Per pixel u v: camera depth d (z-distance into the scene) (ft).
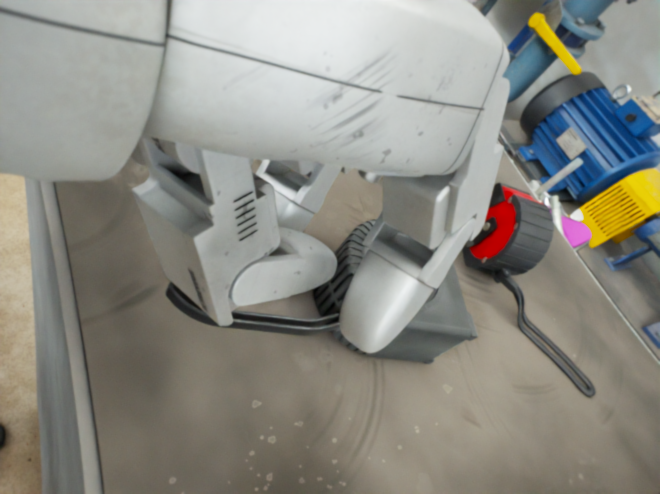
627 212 5.084
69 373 0.780
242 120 0.252
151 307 0.837
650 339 4.767
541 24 5.185
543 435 1.055
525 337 1.203
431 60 0.279
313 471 0.803
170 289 0.760
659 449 1.180
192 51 0.220
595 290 1.441
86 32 0.170
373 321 0.500
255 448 0.783
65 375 0.859
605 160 4.992
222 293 0.396
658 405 1.266
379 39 0.253
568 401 1.143
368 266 0.508
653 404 1.261
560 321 1.294
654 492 1.100
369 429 0.886
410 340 0.896
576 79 5.266
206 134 0.252
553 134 5.370
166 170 0.368
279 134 0.265
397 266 0.495
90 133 0.195
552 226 1.143
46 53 0.166
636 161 4.860
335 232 1.124
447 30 0.277
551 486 0.993
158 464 0.716
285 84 0.247
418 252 0.529
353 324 0.514
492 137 0.409
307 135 0.270
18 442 3.074
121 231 0.892
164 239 0.394
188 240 0.350
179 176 0.395
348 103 0.265
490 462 0.961
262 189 0.386
